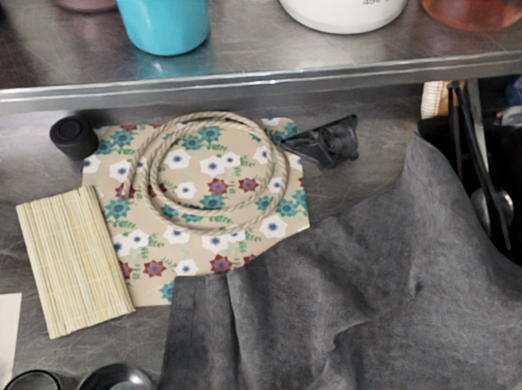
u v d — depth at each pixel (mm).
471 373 700
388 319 735
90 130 834
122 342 724
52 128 830
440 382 695
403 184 832
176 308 741
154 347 720
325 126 891
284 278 761
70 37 402
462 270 686
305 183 846
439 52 395
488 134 829
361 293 750
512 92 907
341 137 812
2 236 801
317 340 706
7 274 772
